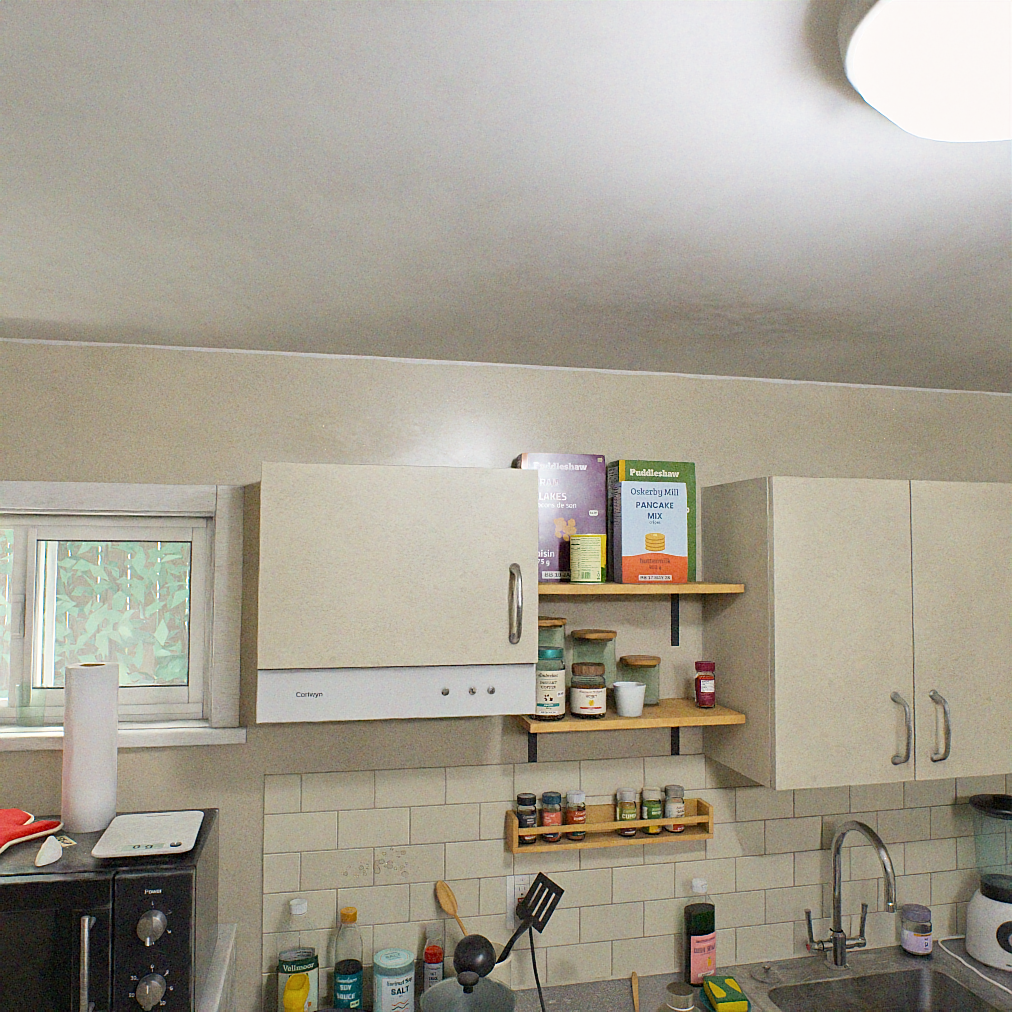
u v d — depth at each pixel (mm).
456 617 1485
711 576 1883
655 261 1208
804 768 1614
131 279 1294
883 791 2000
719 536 1849
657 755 1890
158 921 1192
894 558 1682
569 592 1638
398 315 1490
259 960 1684
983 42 561
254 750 1705
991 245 1128
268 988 1678
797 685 1620
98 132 837
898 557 1684
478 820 1788
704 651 1911
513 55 708
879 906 1982
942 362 1815
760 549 1672
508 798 1805
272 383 1753
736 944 1899
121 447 1682
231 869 1683
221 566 1699
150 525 1756
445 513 1491
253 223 1074
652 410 1932
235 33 677
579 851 1833
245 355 1744
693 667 1920
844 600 1652
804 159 890
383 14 653
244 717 1705
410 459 1806
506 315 1487
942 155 875
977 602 1719
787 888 1933
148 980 1187
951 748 1687
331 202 1009
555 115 806
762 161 896
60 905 1185
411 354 1781
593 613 1875
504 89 760
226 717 1685
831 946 1865
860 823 1801
